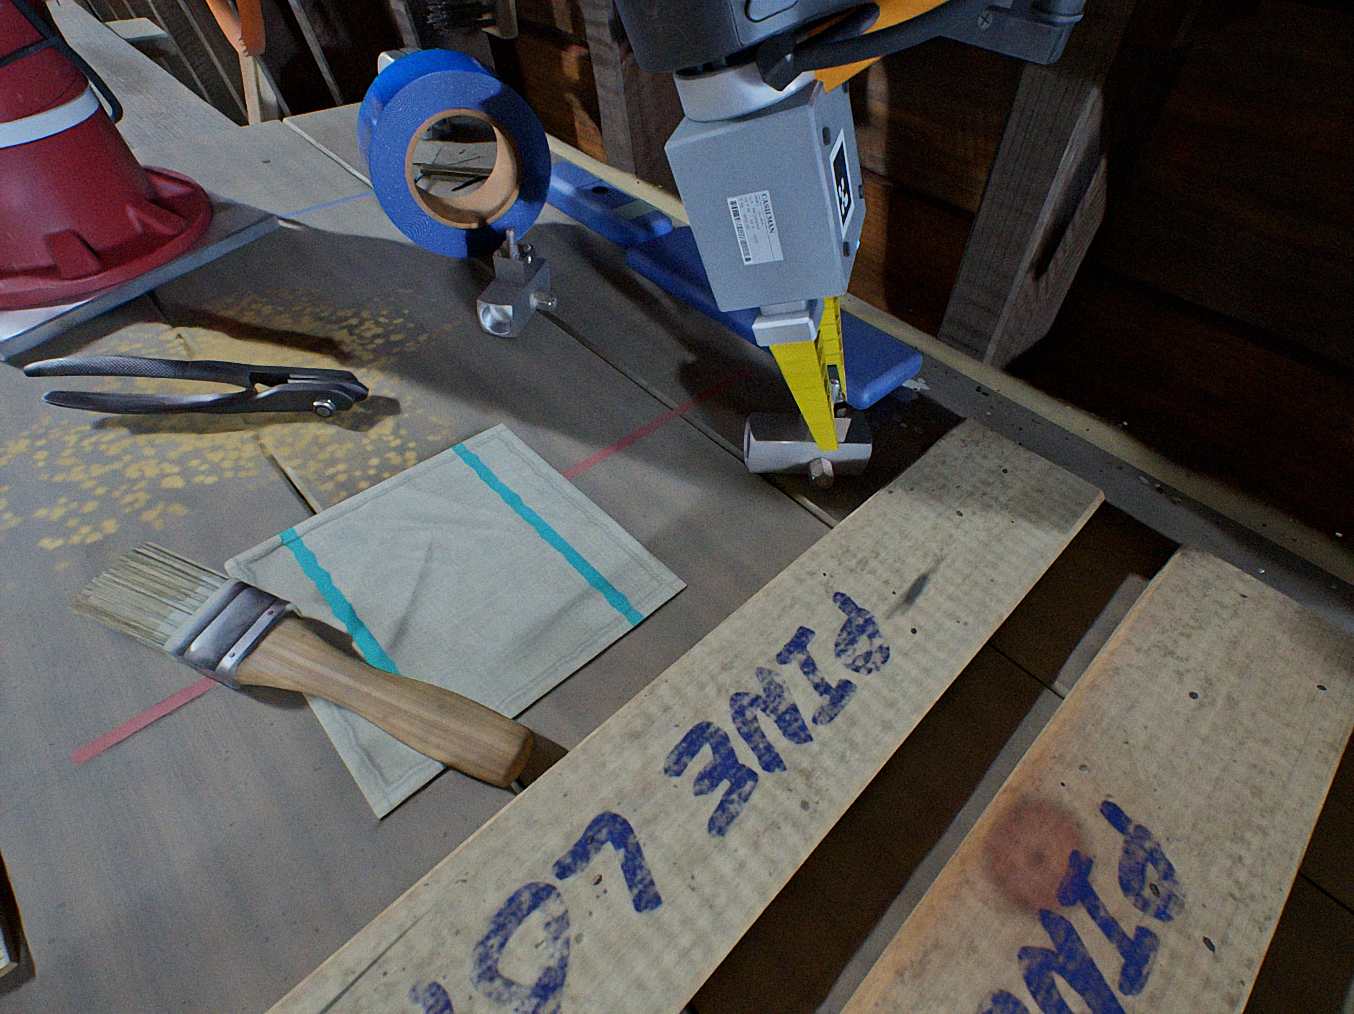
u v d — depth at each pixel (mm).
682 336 485
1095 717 280
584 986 211
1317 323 451
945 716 301
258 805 262
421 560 341
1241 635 311
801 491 388
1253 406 512
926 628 305
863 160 633
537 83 950
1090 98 351
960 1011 211
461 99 463
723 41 221
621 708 274
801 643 296
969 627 306
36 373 373
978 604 315
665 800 249
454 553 345
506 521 361
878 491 363
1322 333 452
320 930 236
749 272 285
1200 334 509
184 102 1031
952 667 292
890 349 456
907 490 362
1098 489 370
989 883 236
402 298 500
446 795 268
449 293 507
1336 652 307
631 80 621
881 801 275
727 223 272
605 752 260
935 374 470
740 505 379
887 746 267
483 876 230
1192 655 303
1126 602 347
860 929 244
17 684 289
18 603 315
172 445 388
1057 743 272
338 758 275
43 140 430
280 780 268
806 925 244
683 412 429
